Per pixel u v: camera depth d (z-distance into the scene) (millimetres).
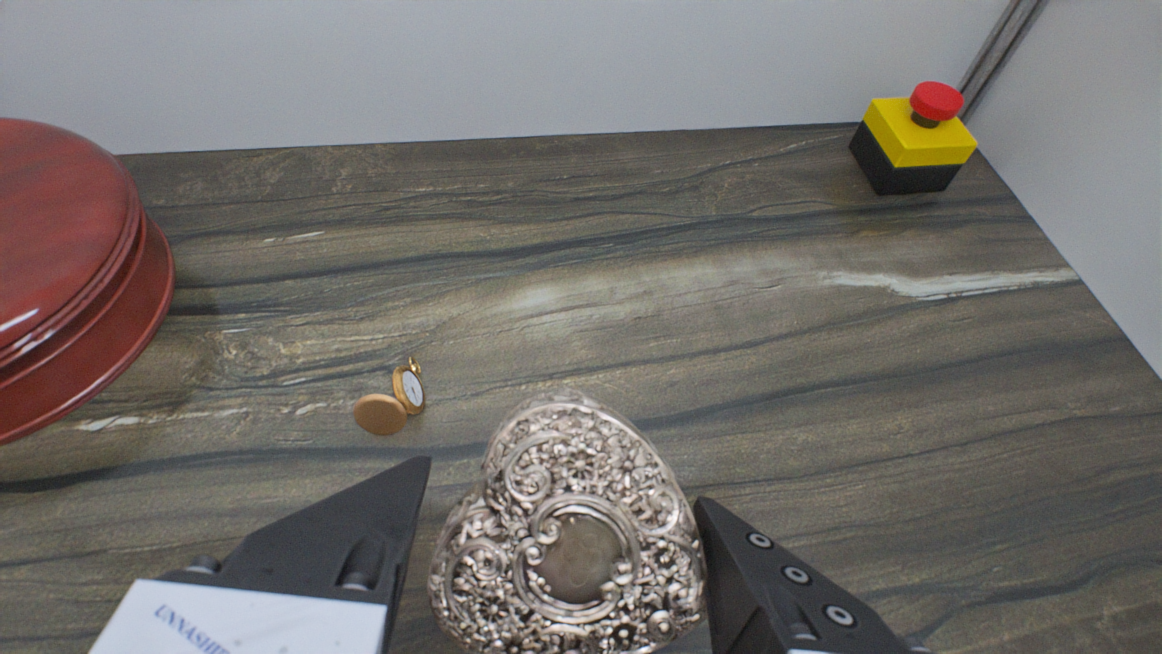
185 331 420
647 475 167
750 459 397
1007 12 535
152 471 363
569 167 545
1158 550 382
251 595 109
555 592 163
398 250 475
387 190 512
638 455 167
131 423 379
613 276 476
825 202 544
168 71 463
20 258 344
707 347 445
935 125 525
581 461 163
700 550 173
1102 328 483
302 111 507
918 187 553
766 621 139
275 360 412
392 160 533
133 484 358
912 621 347
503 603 162
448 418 397
